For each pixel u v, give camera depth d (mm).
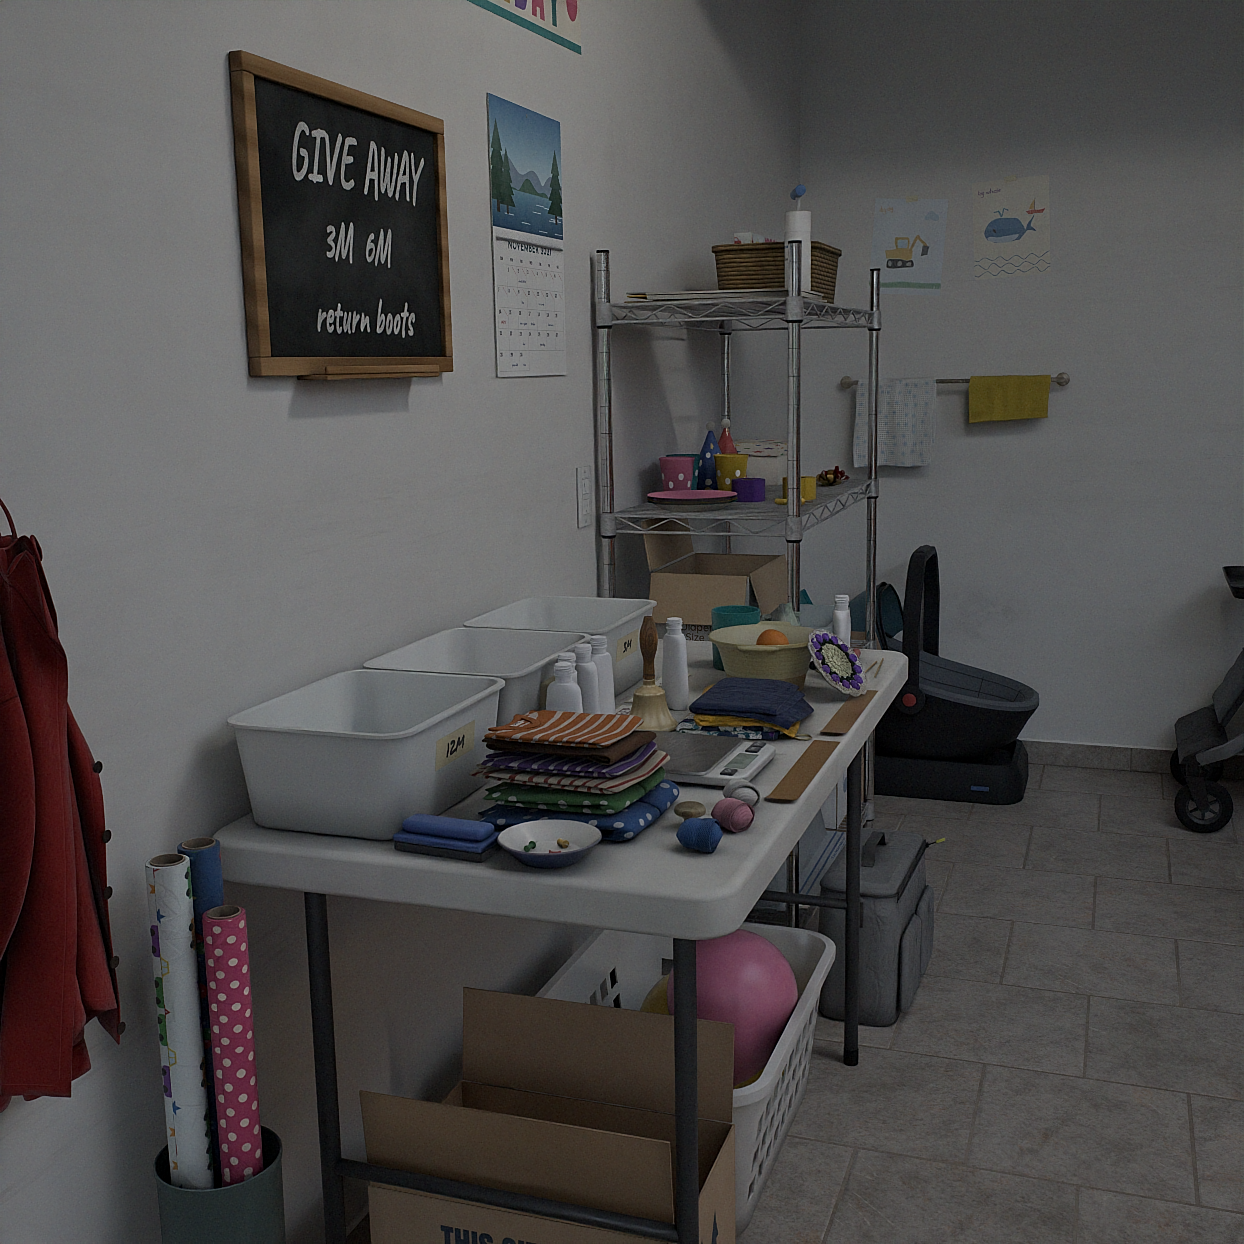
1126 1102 2361
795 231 2873
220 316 1573
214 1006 1415
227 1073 1425
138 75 1427
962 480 4266
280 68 1629
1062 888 3317
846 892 2451
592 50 2608
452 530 2143
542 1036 1930
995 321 4153
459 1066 2248
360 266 1833
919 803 3975
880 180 4195
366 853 1482
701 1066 1858
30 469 1309
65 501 1354
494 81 2216
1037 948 2983
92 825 1243
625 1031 1890
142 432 1456
